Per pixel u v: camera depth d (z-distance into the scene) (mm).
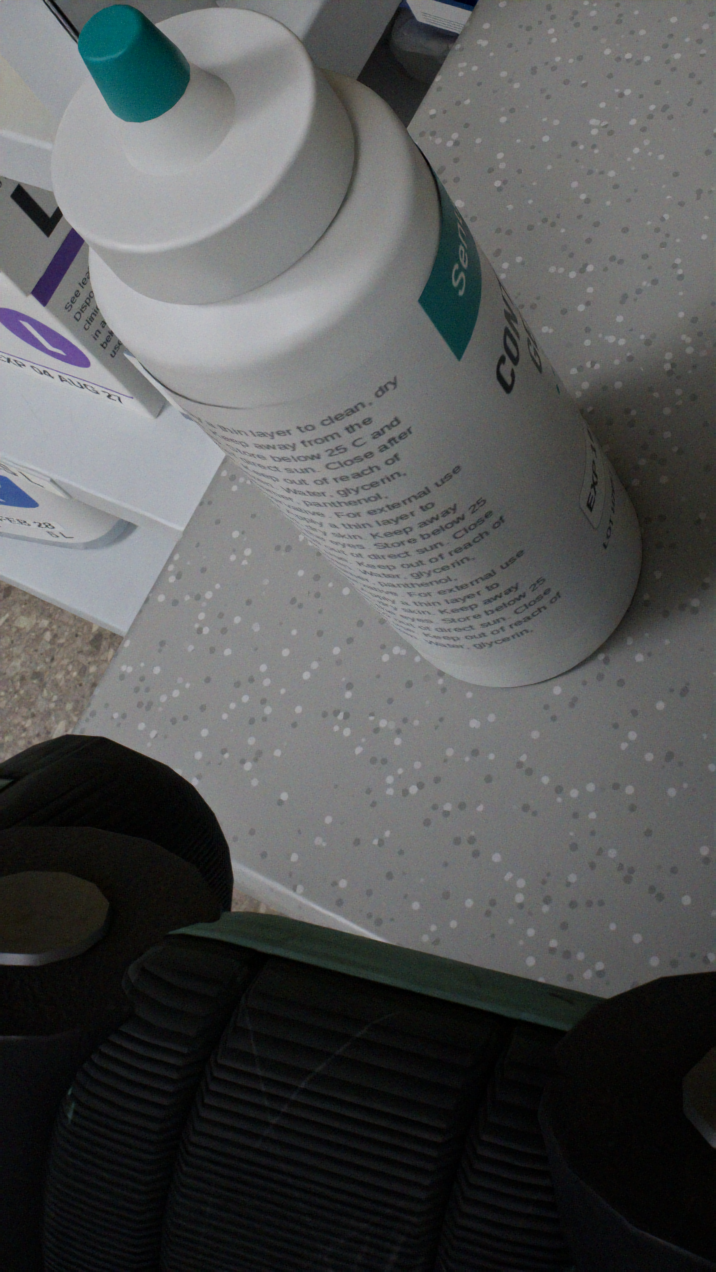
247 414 281
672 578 373
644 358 401
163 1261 91
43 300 839
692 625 367
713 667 361
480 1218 86
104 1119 94
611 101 440
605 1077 91
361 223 270
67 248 844
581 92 444
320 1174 89
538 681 370
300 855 372
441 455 300
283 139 257
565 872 351
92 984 99
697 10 444
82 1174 93
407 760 374
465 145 449
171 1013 96
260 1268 89
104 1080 95
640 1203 82
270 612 402
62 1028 95
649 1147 86
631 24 449
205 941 102
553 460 328
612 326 408
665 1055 92
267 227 257
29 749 160
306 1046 94
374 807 371
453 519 314
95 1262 92
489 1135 89
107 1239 92
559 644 361
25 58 437
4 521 1365
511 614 345
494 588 335
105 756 154
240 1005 97
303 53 264
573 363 407
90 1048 96
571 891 348
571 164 434
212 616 407
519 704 371
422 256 277
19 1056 95
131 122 257
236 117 262
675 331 402
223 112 261
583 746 362
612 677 367
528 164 439
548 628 354
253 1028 95
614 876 347
